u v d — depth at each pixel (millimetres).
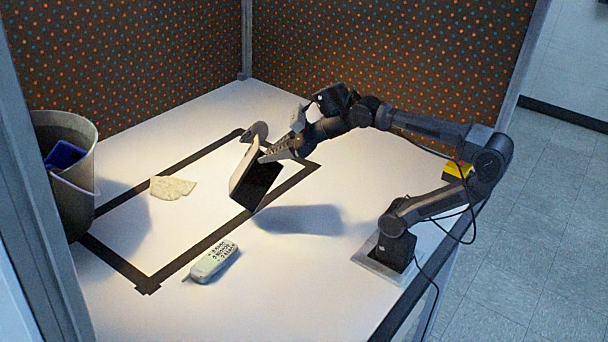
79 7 1294
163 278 1092
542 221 2780
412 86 1563
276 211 1309
